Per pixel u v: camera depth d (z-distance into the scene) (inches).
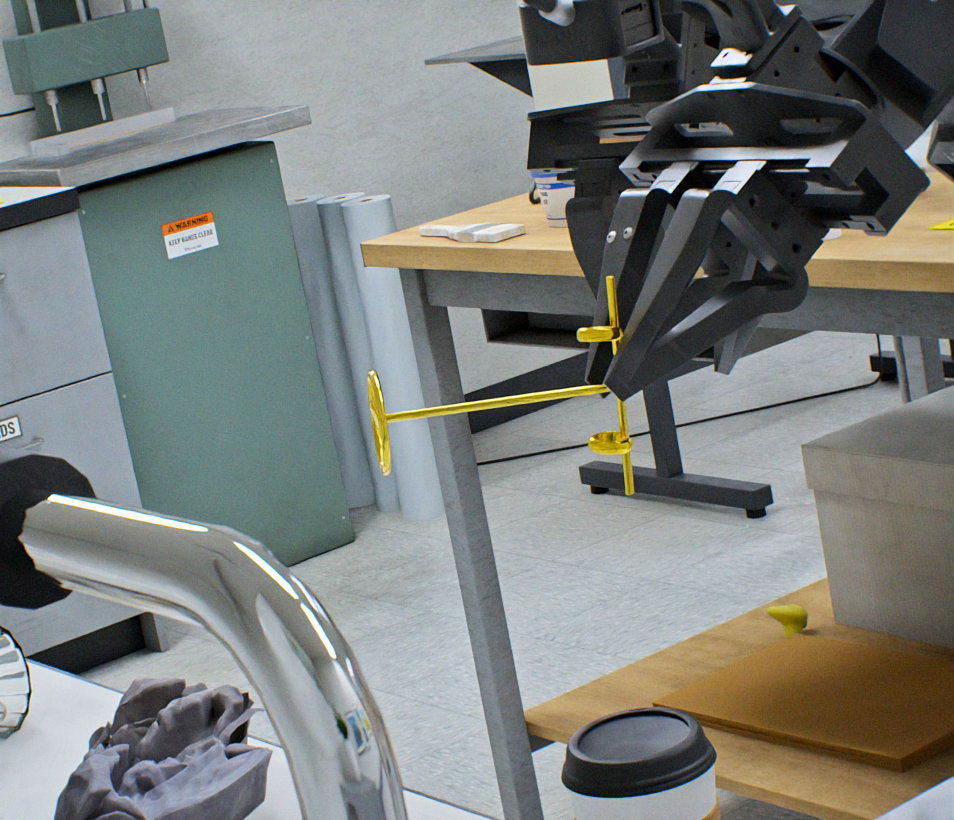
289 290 202.44
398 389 208.37
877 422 138.87
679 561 185.59
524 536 199.92
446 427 129.28
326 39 224.81
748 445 213.93
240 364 200.25
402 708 165.74
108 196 192.45
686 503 200.25
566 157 44.03
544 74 197.13
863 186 33.94
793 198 35.11
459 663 172.48
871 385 225.51
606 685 136.78
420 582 193.04
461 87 233.72
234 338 199.77
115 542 15.81
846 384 228.13
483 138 235.57
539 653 171.30
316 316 215.23
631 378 35.12
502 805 134.87
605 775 41.04
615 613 176.58
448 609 184.96
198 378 198.11
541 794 146.56
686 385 239.72
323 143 225.37
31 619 180.78
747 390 233.11
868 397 222.02
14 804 57.00
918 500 130.87
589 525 199.43
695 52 42.28
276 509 203.12
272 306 201.61
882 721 122.24
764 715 126.01
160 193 195.04
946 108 49.55
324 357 216.00
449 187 233.69
